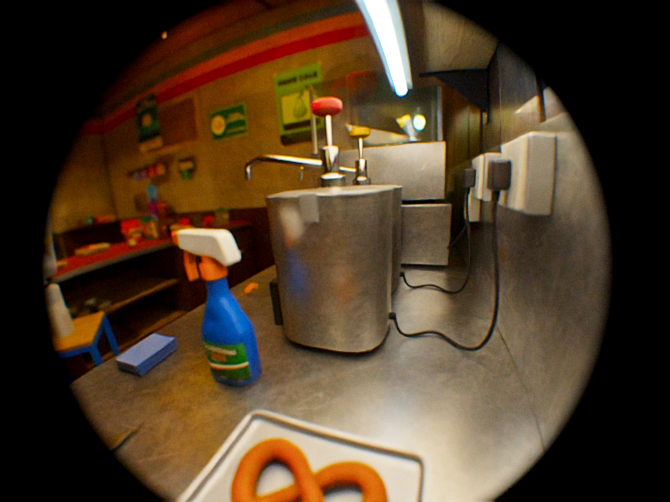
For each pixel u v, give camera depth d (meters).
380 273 0.365
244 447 0.253
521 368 0.314
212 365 0.350
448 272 0.736
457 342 0.410
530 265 0.313
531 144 0.241
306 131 1.980
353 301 0.360
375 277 0.359
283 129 2.039
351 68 1.716
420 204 0.747
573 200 0.207
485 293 0.542
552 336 0.241
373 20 0.265
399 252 0.613
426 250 0.772
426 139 1.706
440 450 0.235
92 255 1.368
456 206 1.056
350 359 0.393
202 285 1.901
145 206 2.898
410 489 0.200
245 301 0.636
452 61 0.474
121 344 1.391
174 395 0.331
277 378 0.361
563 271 0.228
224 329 0.322
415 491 0.197
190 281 1.792
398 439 0.254
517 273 0.359
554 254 0.248
